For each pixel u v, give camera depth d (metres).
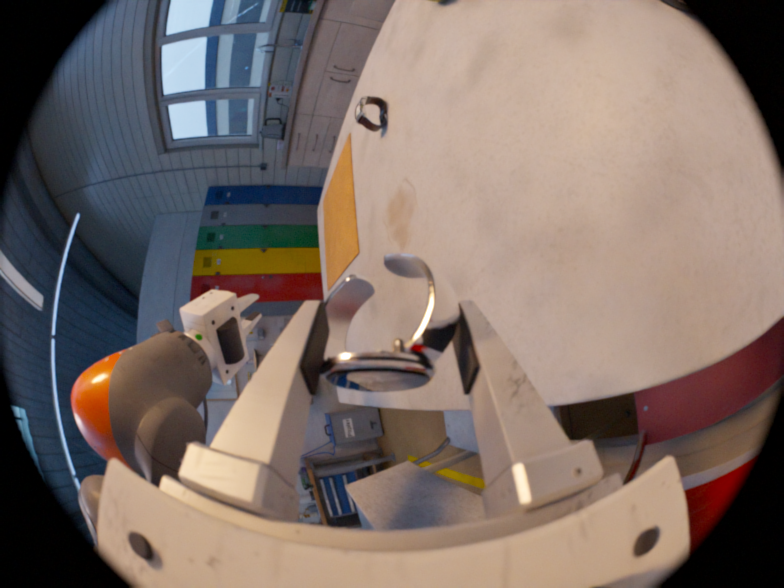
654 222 0.091
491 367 0.071
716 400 0.120
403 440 2.075
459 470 1.356
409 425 1.968
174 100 1.438
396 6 0.347
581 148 0.128
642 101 0.077
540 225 0.168
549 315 0.164
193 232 2.770
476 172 0.225
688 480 0.136
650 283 0.097
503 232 0.202
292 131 1.740
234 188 2.710
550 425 0.052
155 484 0.106
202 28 0.938
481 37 0.183
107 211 2.033
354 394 0.625
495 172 0.204
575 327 0.144
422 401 0.325
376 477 0.601
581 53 0.101
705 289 0.063
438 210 0.285
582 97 0.115
